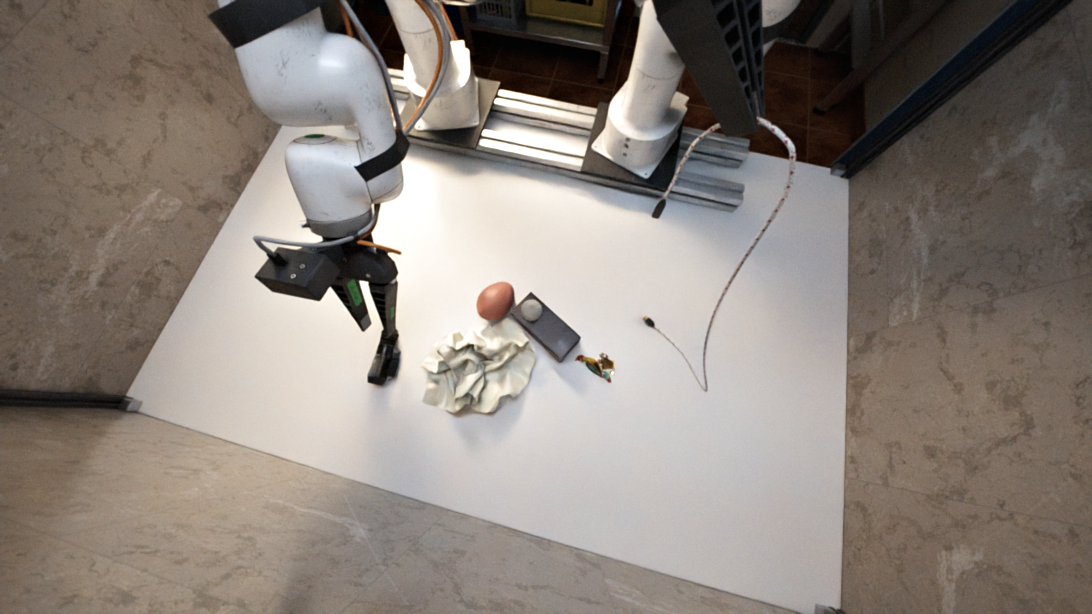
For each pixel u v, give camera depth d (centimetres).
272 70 31.3
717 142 71.1
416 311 64.7
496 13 166.8
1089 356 32.4
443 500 55.6
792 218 69.7
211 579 25.8
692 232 69.0
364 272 47.4
